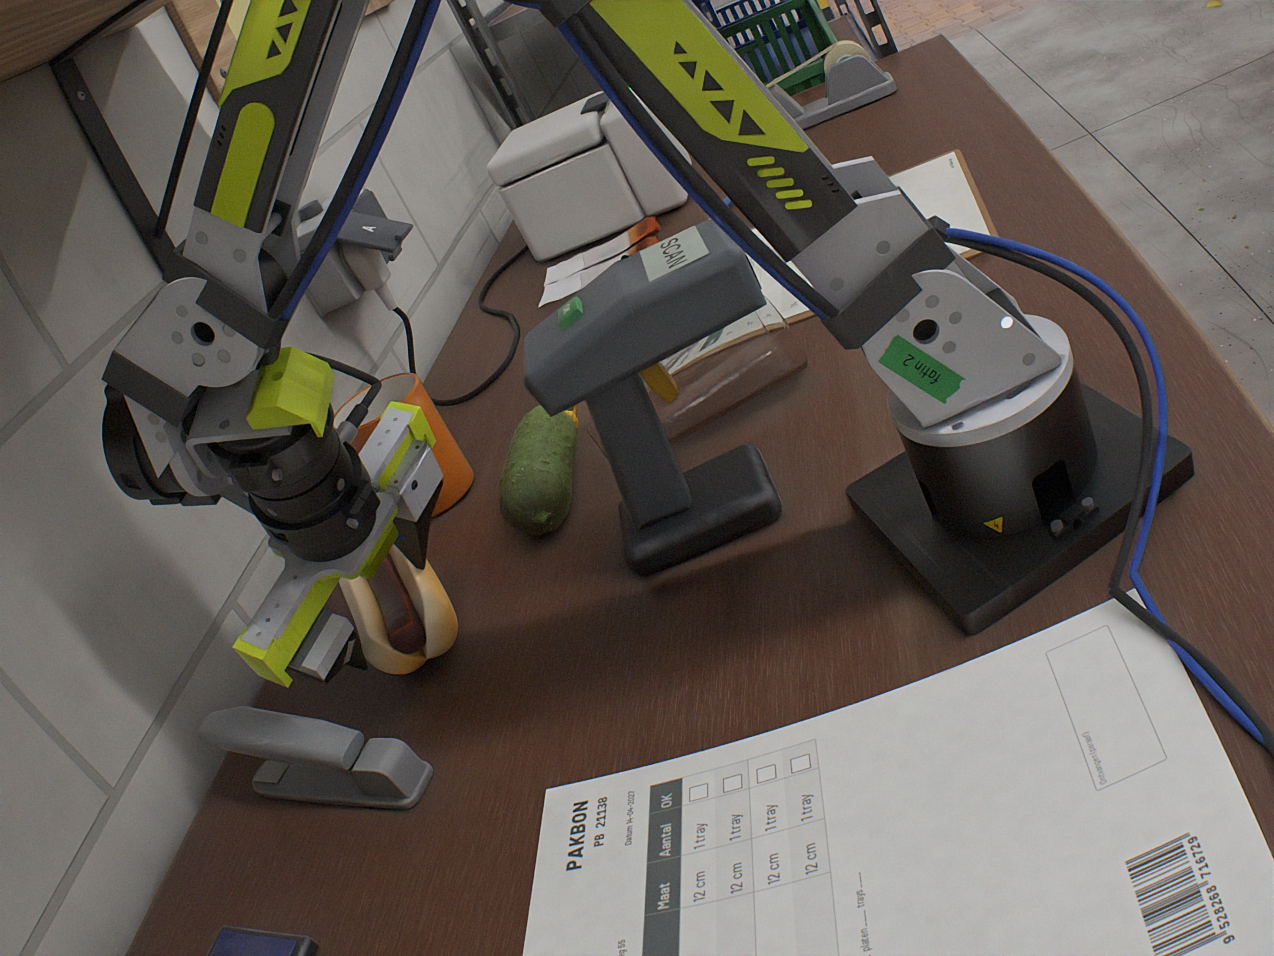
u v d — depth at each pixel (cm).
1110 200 263.4
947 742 37.0
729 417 71.4
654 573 58.5
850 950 29.2
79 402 61.3
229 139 41.3
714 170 41.2
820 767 39.1
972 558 44.8
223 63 92.0
